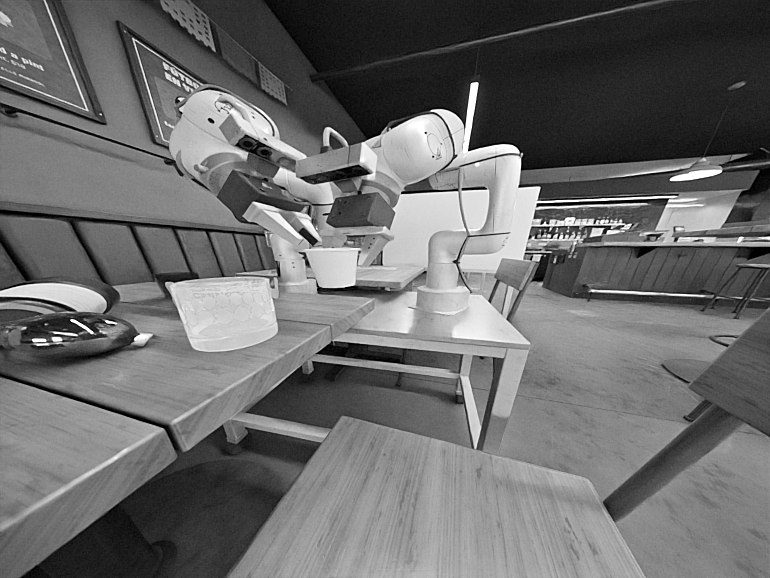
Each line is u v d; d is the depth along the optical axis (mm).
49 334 167
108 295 284
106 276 884
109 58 885
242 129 191
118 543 337
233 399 157
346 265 228
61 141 801
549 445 706
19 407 132
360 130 3074
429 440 347
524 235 1359
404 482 284
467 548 221
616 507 256
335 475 291
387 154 235
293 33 1709
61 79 781
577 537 231
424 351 1355
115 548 333
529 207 1303
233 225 1463
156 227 1029
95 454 103
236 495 534
